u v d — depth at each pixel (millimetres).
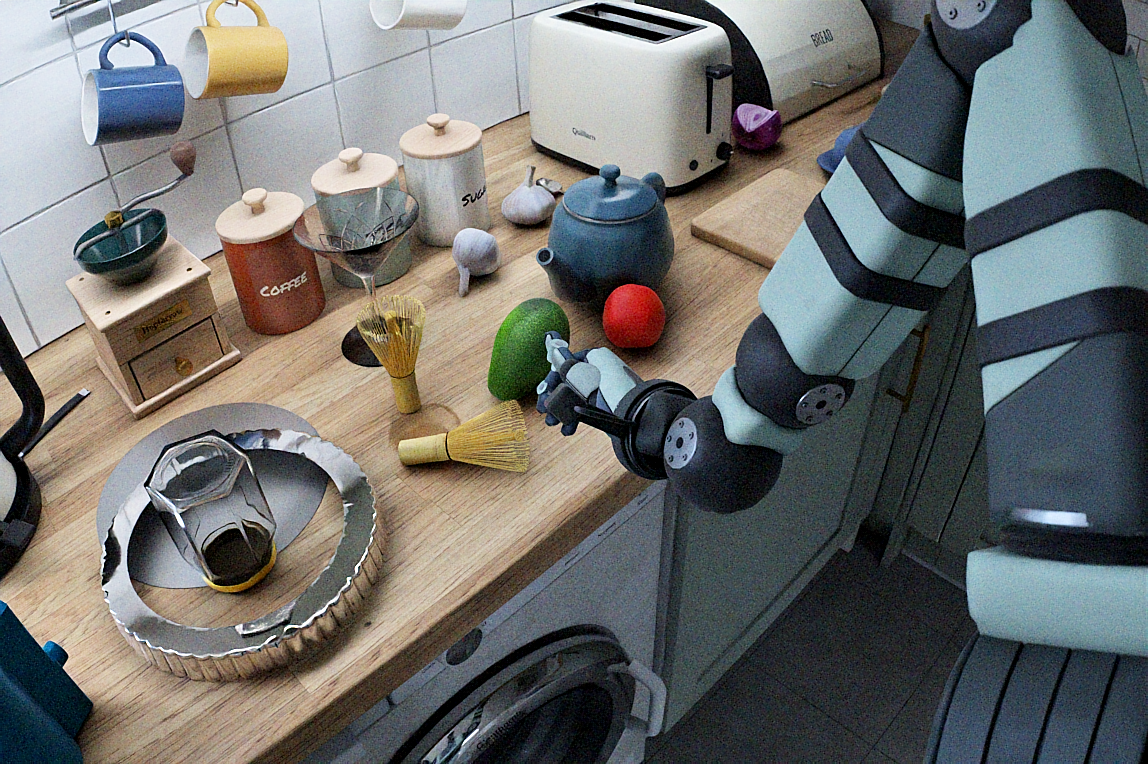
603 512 697
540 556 655
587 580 894
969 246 299
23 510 655
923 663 1511
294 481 701
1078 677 235
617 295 786
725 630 1278
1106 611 231
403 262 928
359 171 867
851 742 1401
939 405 1396
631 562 954
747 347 448
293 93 972
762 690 1501
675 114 974
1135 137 261
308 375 809
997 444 281
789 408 437
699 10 1150
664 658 1157
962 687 262
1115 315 237
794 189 1024
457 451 687
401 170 1139
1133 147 258
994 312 287
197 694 544
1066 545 245
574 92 1040
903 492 1543
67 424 767
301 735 534
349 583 585
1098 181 245
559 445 724
